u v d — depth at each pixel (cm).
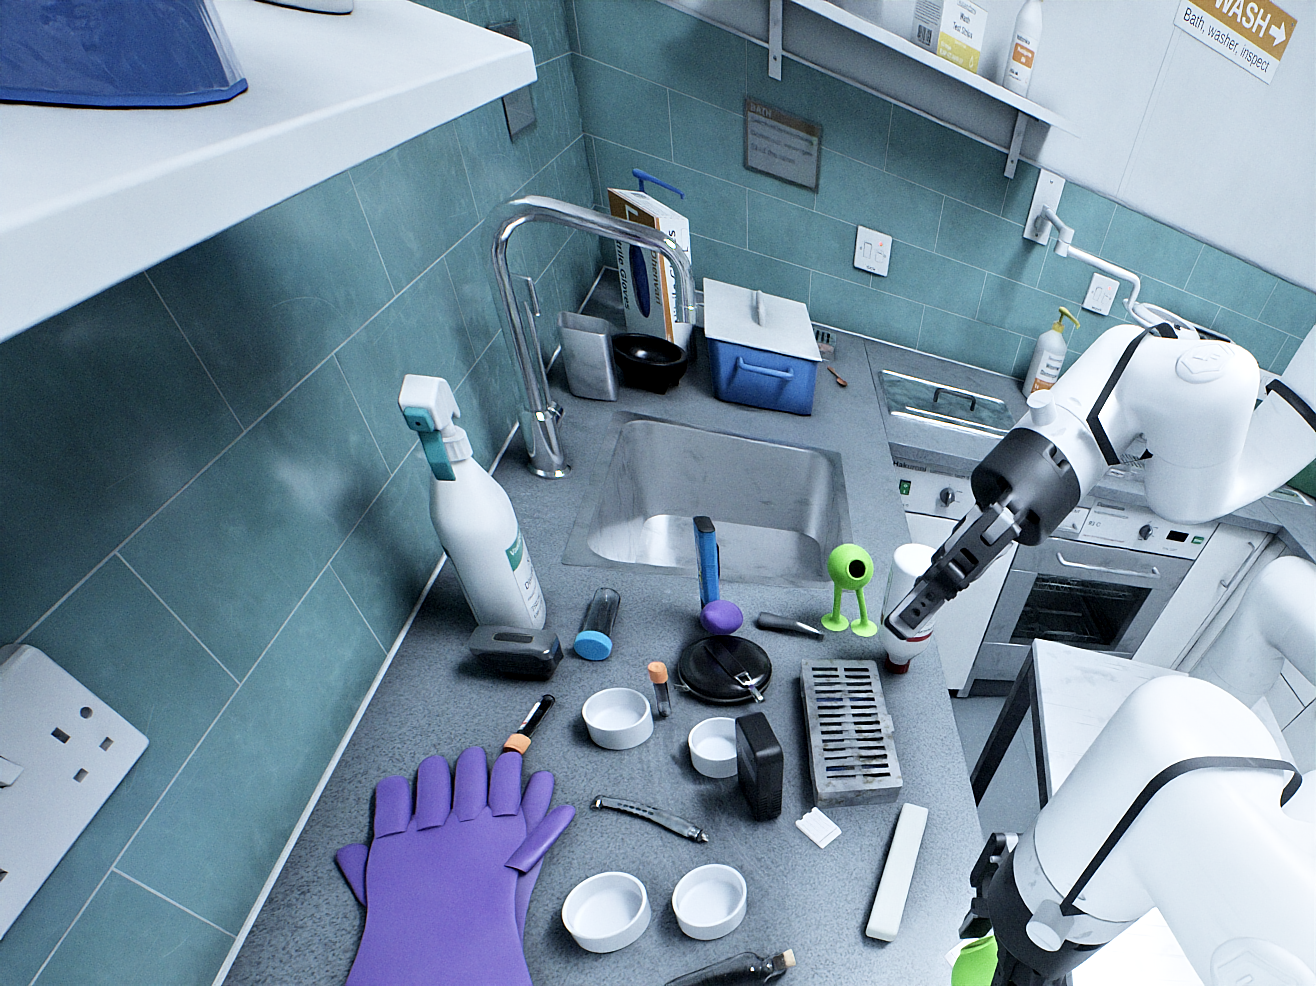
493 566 57.9
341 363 51.8
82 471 31.8
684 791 60.7
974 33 113.0
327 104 21.1
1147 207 152.8
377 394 56.8
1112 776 23.0
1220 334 178.6
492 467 81.1
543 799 54.9
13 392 28.7
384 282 57.4
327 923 44.5
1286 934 18.6
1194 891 20.9
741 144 125.3
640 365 101.7
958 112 130.0
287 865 45.9
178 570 37.4
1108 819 23.6
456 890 47.0
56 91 15.1
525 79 37.7
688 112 119.7
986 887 42.3
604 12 107.0
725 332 106.0
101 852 33.1
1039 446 40.6
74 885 31.8
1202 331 170.6
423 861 47.4
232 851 41.7
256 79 20.6
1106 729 24.5
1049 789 74.1
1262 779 21.6
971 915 42.4
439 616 64.2
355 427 53.8
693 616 76.1
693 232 134.6
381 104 23.7
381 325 57.1
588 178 122.0
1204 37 129.5
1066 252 131.0
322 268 49.2
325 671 50.6
